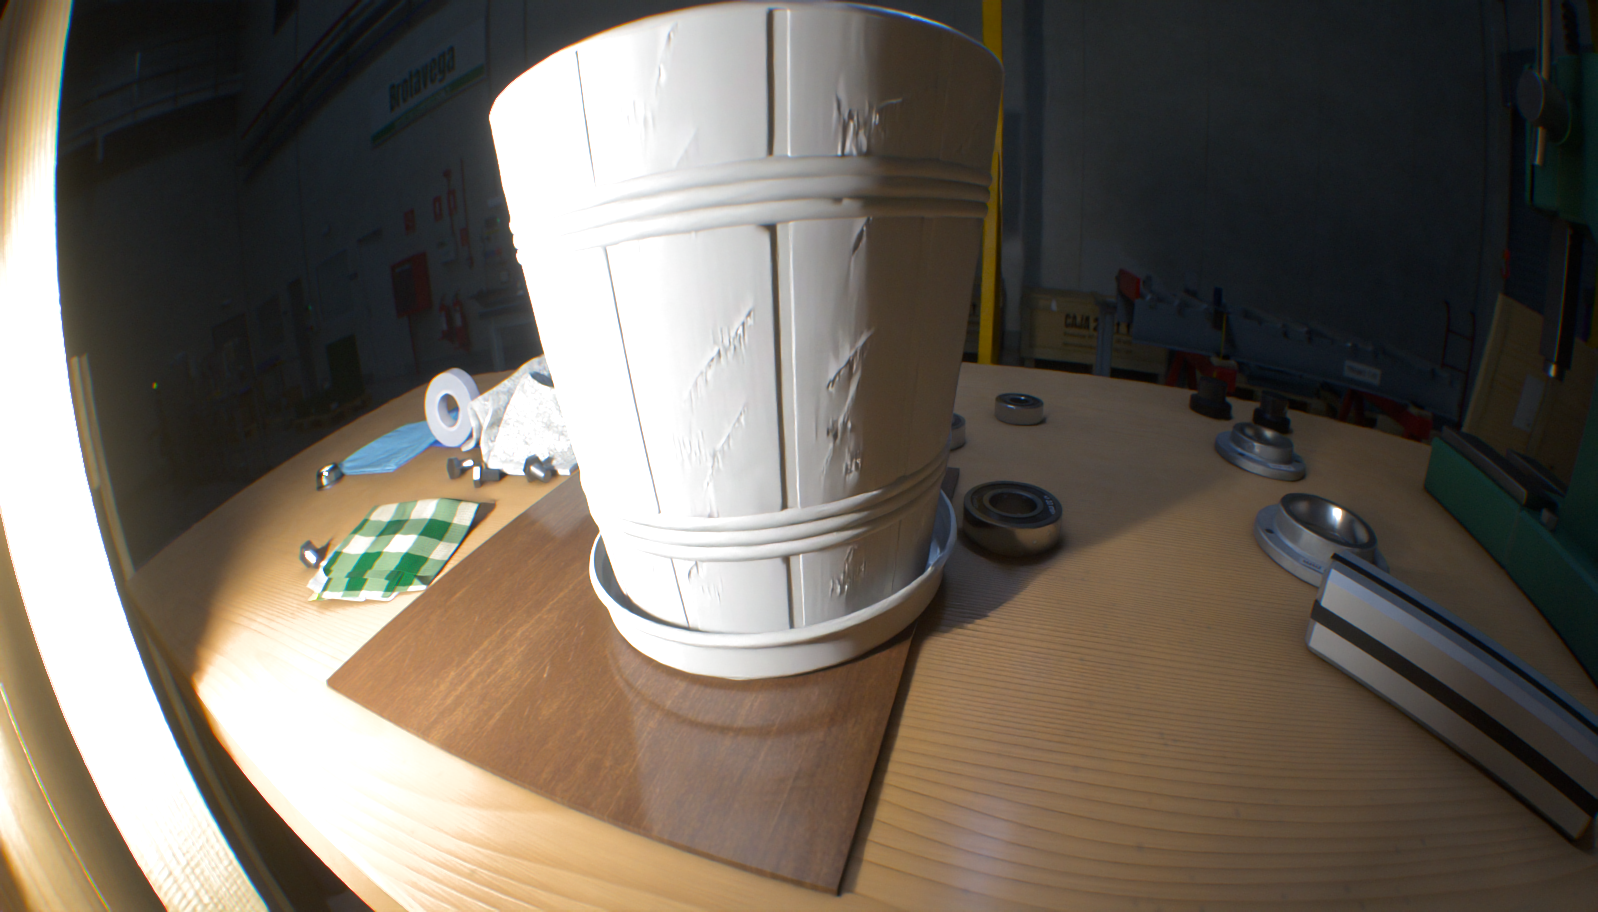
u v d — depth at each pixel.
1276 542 0.336
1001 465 0.456
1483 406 1.506
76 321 3.334
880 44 0.152
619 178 0.159
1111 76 4.100
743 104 0.150
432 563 0.352
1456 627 0.196
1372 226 3.800
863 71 0.155
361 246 6.760
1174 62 3.873
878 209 0.180
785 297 0.185
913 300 0.208
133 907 0.180
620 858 0.187
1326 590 0.243
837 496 0.230
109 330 4.331
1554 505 0.279
